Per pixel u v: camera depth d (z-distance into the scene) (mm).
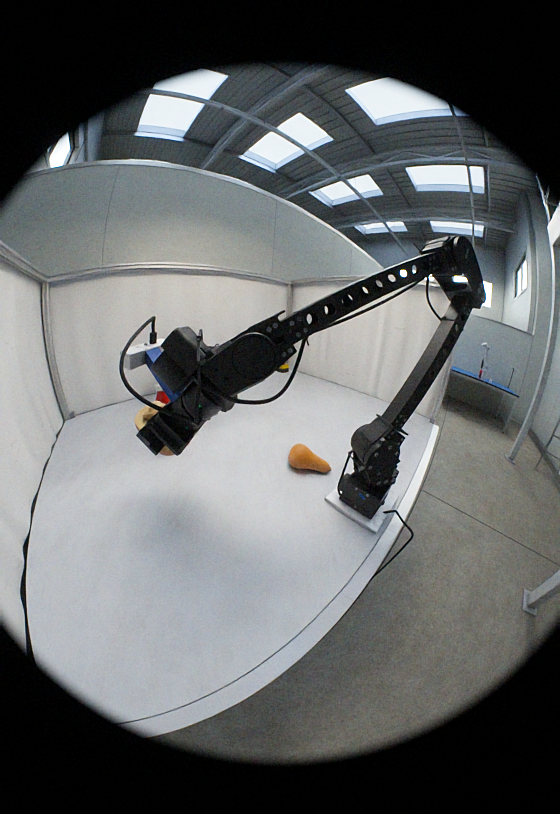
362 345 1084
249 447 603
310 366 1415
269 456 570
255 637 169
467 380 3609
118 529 286
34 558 129
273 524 366
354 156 2206
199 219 805
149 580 217
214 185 717
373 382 1083
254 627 183
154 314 818
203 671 107
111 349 726
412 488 455
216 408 251
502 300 3999
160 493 400
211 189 725
